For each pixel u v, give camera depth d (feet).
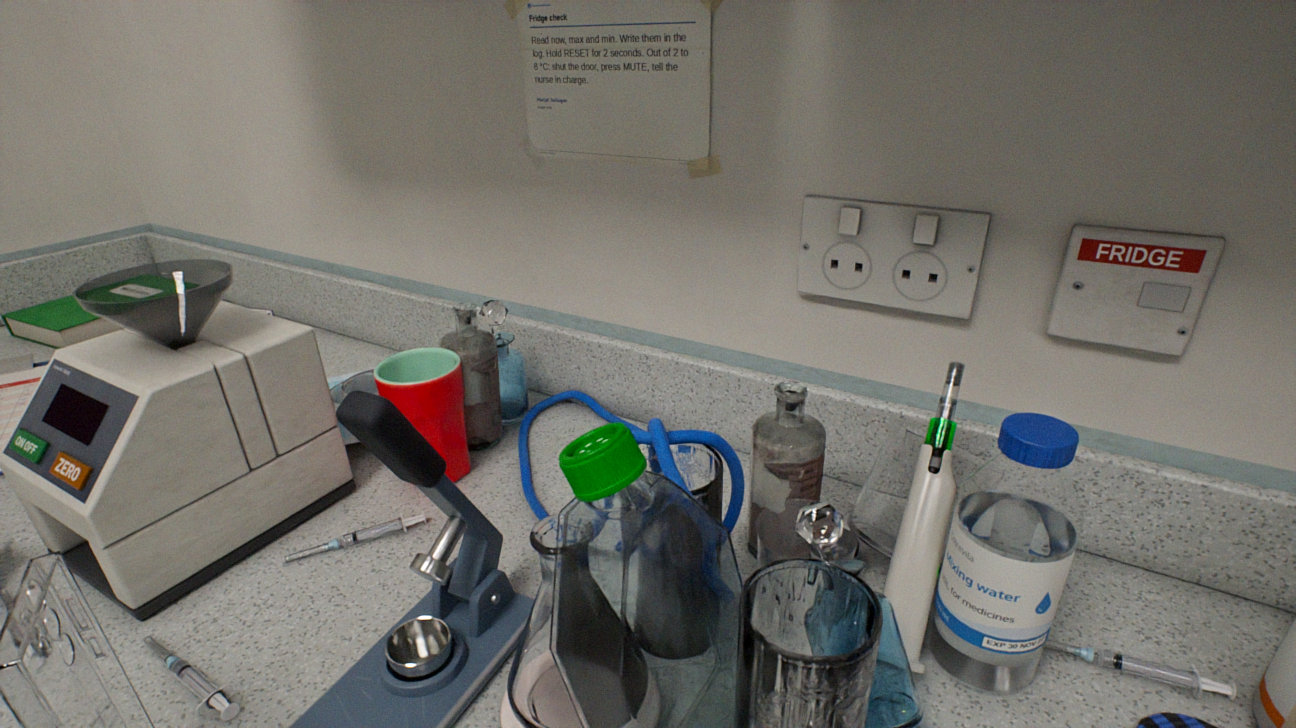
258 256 3.692
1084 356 1.786
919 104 1.749
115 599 1.804
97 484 1.634
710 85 2.013
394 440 1.307
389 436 1.294
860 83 1.801
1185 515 1.731
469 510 1.580
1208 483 1.679
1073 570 1.844
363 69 2.720
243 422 1.878
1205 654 1.601
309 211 3.288
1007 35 1.598
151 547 1.750
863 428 2.103
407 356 2.262
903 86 1.751
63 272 3.804
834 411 2.132
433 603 1.685
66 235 3.855
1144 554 1.820
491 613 1.681
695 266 2.290
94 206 3.930
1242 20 1.397
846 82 1.817
